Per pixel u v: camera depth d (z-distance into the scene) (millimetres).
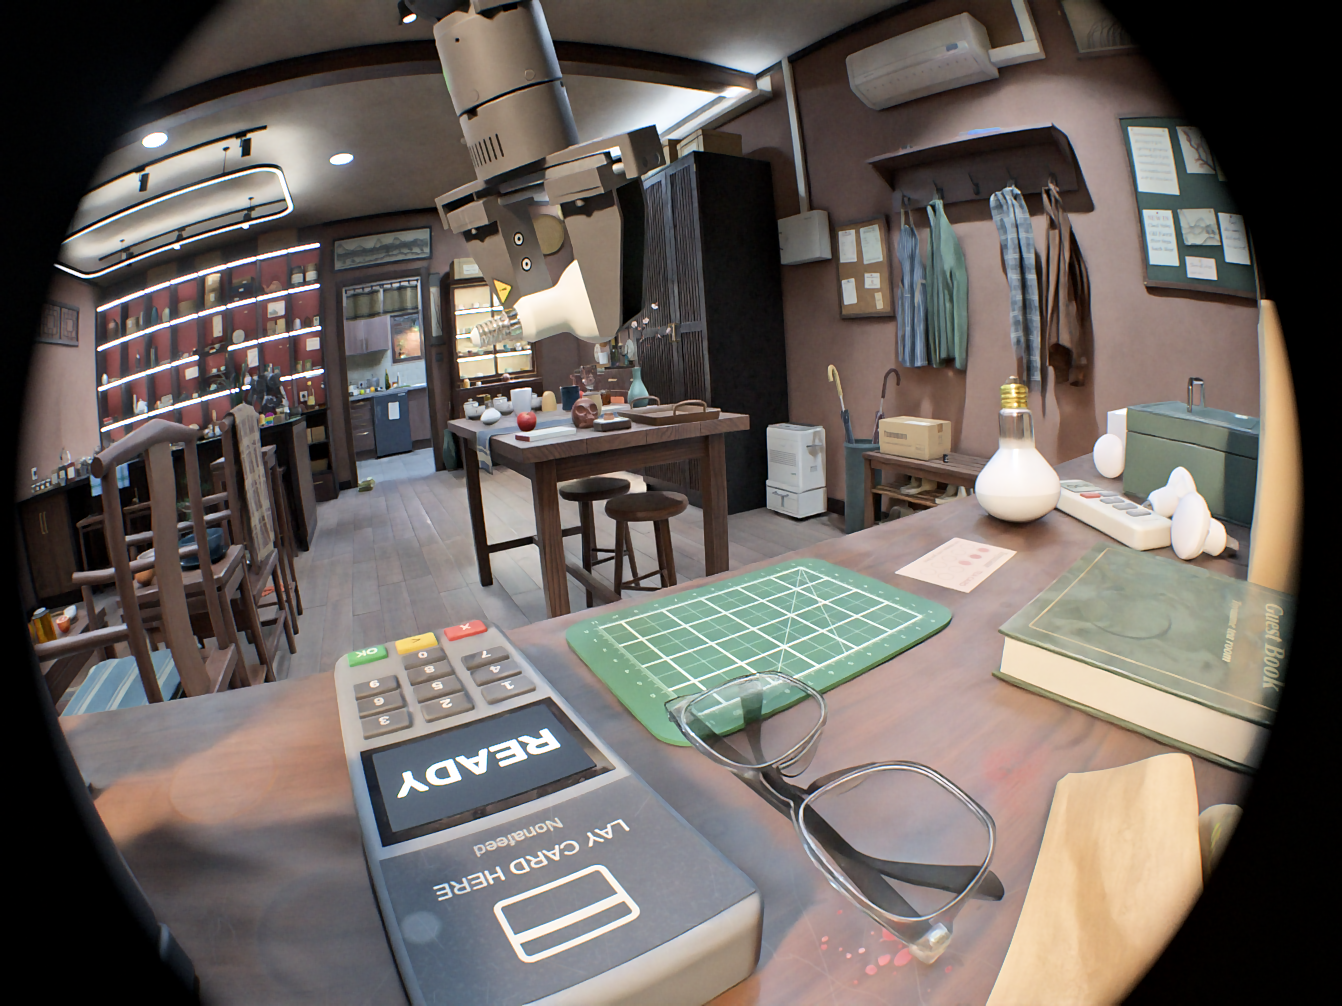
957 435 2685
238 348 4975
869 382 3164
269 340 5125
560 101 251
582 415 1839
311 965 108
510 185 279
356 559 3394
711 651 286
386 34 2151
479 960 95
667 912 109
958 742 195
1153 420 431
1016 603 297
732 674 263
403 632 2352
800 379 3680
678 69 3085
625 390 5008
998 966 99
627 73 3023
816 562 389
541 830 136
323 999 98
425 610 2578
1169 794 74
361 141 3475
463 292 6123
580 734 177
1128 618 208
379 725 178
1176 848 66
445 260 5969
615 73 3008
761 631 301
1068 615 225
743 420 1849
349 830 168
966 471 2299
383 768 157
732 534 3357
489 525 3944
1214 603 194
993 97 1952
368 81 2607
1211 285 1273
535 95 239
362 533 4000
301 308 5267
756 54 3008
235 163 2937
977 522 446
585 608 2517
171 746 194
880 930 123
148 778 167
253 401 4306
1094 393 1941
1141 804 81
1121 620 208
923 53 2018
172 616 866
